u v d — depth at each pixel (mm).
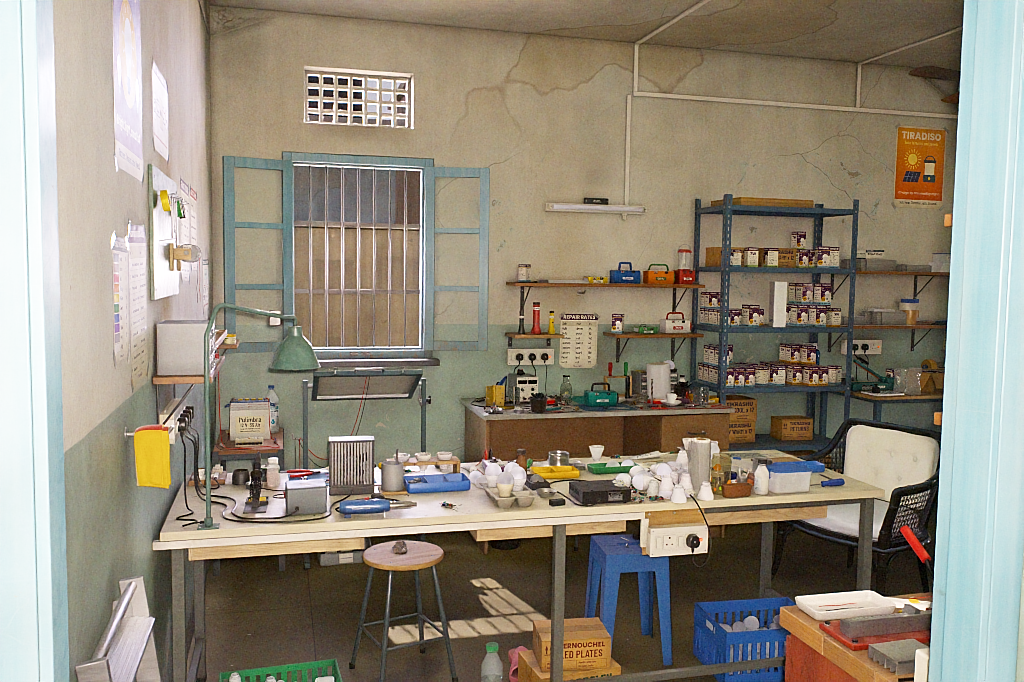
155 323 2584
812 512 3361
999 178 1057
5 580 796
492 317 5218
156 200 2531
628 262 5330
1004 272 1057
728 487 2969
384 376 4594
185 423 2713
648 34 5107
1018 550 1096
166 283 2744
